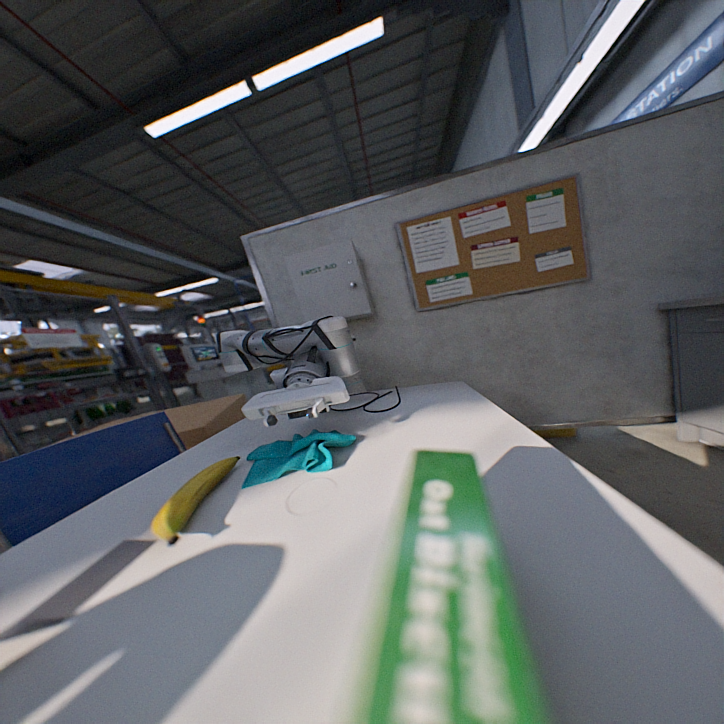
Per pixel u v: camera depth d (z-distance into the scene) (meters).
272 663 0.131
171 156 3.481
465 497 0.129
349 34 2.127
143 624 0.163
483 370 1.154
